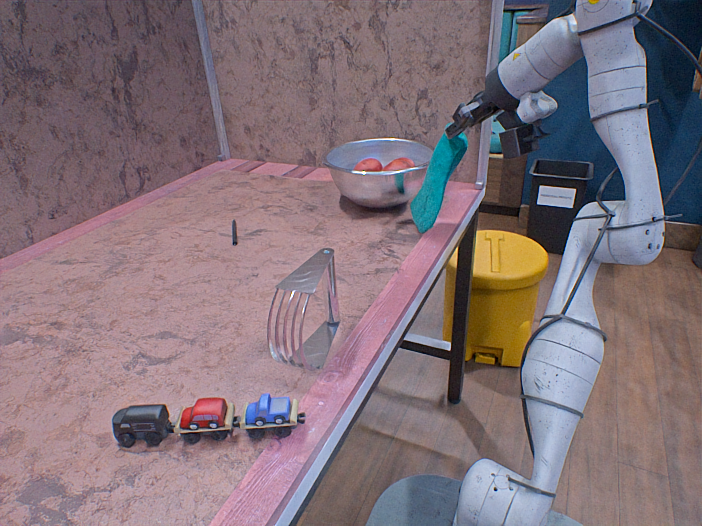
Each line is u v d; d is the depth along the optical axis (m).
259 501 0.481
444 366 1.740
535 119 0.750
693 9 1.975
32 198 1.020
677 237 2.393
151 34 1.218
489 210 2.902
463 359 1.489
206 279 0.873
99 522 0.469
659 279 2.182
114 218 1.148
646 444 1.408
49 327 0.762
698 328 1.864
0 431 0.577
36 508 0.485
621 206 0.661
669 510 1.230
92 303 0.819
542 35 0.689
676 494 1.268
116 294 0.841
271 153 1.471
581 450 1.400
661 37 2.060
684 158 2.236
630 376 1.654
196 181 1.360
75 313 0.794
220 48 1.372
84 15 1.053
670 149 2.242
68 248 1.013
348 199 1.186
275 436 0.552
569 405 0.613
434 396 1.613
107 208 1.189
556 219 2.335
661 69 2.113
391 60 1.183
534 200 2.331
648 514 1.224
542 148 2.475
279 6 1.239
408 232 1.007
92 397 0.620
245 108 1.433
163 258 0.953
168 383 0.637
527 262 1.582
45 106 1.011
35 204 1.028
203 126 1.441
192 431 0.534
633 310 1.985
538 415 0.624
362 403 0.665
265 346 0.696
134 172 1.244
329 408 0.586
